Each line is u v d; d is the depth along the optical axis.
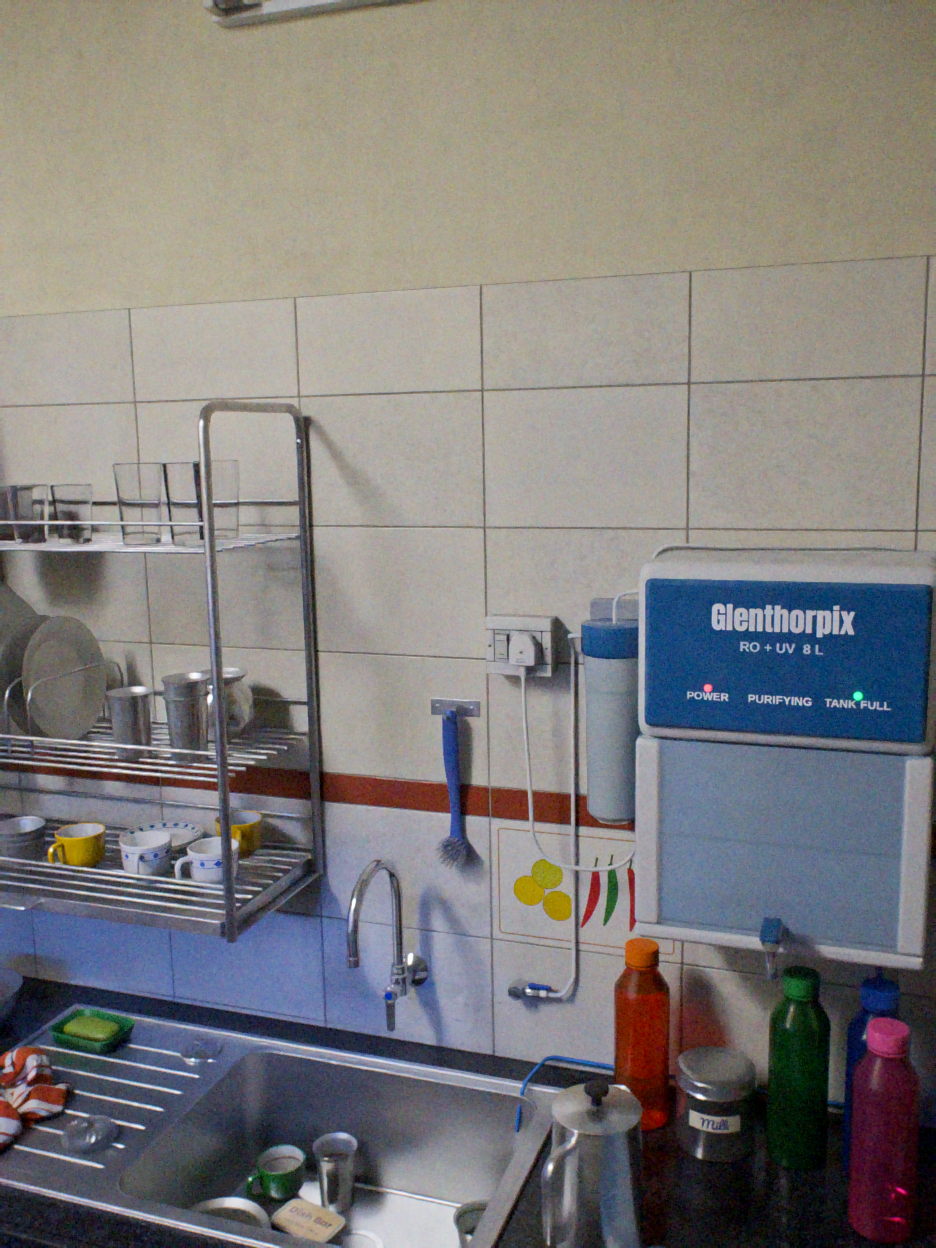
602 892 1.757
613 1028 1.788
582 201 1.610
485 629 1.753
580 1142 1.340
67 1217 1.496
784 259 1.534
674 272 1.578
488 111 1.634
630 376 1.619
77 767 1.698
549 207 1.626
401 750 1.834
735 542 1.607
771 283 1.537
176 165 1.810
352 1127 1.854
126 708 1.709
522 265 1.652
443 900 1.852
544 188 1.625
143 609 1.955
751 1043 1.716
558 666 1.723
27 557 2.019
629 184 1.585
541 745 1.752
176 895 1.714
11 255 1.940
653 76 1.552
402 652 1.805
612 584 1.675
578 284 1.623
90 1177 1.573
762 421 1.569
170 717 1.690
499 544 1.723
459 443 1.719
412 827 1.849
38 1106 1.696
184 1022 1.979
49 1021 2.008
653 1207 1.494
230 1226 1.469
